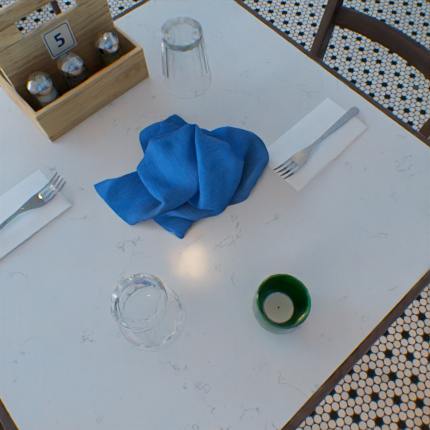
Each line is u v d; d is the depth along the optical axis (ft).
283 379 1.575
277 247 1.807
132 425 1.511
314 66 2.266
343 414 3.695
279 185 1.944
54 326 1.667
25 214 1.875
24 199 1.909
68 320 1.677
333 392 3.774
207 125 2.100
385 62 5.524
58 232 1.845
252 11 2.460
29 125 2.103
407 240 1.818
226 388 1.562
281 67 2.265
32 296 1.721
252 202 1.905
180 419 1.518
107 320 1.675
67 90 2.161
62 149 2.039
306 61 2.283
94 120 2.116
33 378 1.582
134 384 1.571
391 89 5.322
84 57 2.094
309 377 1.577
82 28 1.968
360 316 1.676
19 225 1.851
